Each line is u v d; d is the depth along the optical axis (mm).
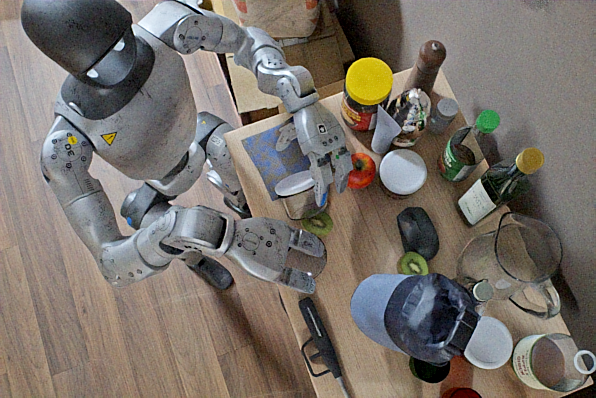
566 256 1070
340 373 986
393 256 1055
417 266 1016
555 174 1007
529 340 926
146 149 957
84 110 861
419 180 1026
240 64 1085
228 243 757
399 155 1039
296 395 1825
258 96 1745
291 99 944
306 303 1012
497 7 1000
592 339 1085
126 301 1904
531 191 1114
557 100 923
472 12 1092
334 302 1033
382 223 1072
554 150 983
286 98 949
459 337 708
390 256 1055
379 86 980
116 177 2020
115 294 1911
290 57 1768
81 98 860
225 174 1399
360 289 969
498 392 992
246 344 1867
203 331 1878
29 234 1965
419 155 1108
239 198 1707
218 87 2112
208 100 2098
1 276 1927
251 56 1031
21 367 1849
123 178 2019
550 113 956
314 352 1010
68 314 1893
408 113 1003
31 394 1826
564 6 825
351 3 1832
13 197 2000
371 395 991
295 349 1863
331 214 1076
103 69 817
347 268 1049
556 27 860
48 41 701
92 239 861
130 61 816
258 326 1882
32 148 2049
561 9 834
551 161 1005
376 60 994
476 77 1170
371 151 1110
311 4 1540
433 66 991
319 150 939
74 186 850
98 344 1868
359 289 974
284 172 1093
